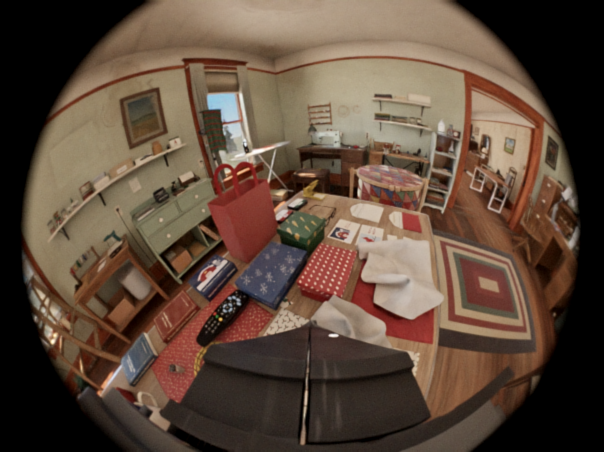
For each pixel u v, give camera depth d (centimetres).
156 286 111.2
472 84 68.4
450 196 190.8
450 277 109.2
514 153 123.7
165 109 100.7
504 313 57.3
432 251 48.8
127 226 105.0
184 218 131.8
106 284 83.7
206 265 51.0
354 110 200.4
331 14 61.8
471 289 92.0
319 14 63.4
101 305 74.4
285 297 43.8
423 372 21.2
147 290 112.3
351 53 136.4
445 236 151.6
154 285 109.3
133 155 91.8
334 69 166.8
